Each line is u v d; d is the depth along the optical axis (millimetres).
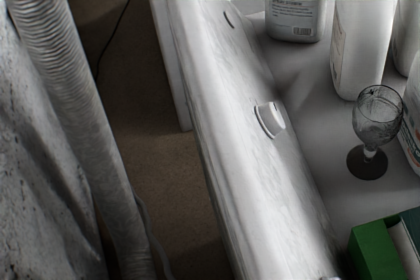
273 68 983
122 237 1592
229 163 629
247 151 655
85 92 1112
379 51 850
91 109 1157
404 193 870
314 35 993
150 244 1752
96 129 1211
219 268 1727
